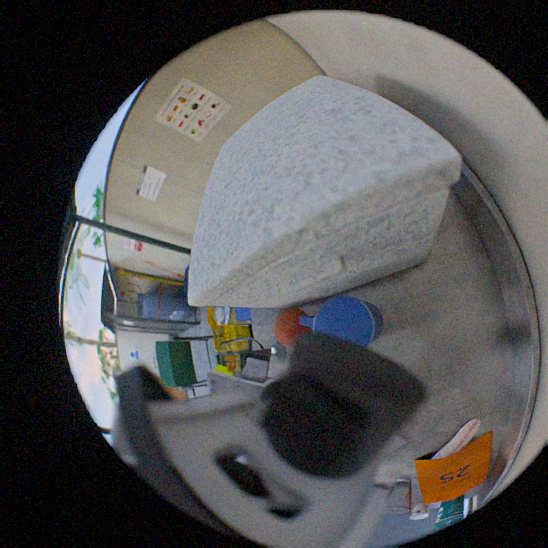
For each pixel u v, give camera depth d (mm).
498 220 153
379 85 228
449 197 262
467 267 236
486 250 219
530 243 105
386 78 174
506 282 173
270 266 155
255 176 150
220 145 780
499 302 196
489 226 182
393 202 101
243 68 281
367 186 88
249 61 242
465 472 104
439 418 206
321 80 164
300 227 110
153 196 812
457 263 247
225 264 144
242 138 231
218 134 688
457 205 253
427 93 125
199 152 742
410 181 83
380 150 86
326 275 172
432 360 243
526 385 92
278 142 147
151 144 406
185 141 591
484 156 125
